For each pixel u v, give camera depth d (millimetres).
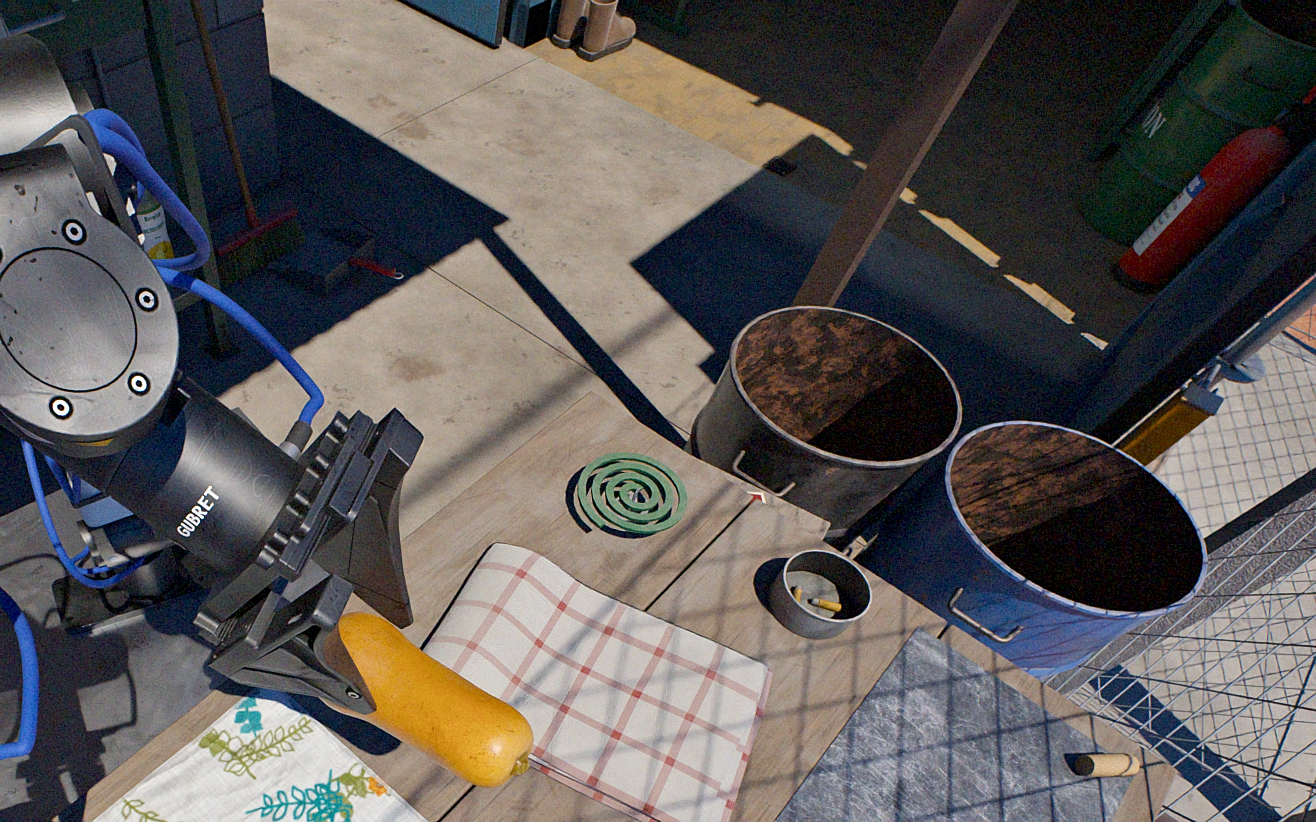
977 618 1126
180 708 716
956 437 1930
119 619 754
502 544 702
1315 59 1930
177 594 764
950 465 1137
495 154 2426
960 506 1361
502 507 745
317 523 270
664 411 1913
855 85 2783
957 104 2759
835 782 625
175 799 585
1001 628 1114
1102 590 1245
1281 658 1659
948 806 620
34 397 190
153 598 757
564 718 624
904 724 654
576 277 2150
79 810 578
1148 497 1166
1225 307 1156
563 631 667
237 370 1893
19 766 680
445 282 2105
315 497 265
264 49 1999
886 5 3124
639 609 690
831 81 2787
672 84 2708
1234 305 1126
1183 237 2131
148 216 1600
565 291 2117
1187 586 1073
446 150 2421
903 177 1150
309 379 331
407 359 1948
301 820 583
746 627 694
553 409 1893
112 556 651
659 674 651
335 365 1922
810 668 677
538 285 2123
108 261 189
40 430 196
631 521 744
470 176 2359
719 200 2376
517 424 1861
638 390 1944
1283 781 1515
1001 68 2915
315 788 596
